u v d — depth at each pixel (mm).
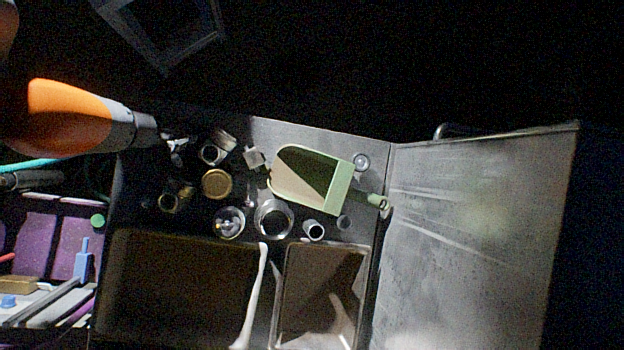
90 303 988
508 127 2069
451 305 635
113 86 1662
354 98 1886
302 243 905
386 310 897
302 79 1828
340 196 881
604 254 454
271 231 905
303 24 1817
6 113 461
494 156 586
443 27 1964
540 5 2074
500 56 2039
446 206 703
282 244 959
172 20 1465
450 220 681
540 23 2079
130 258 871
